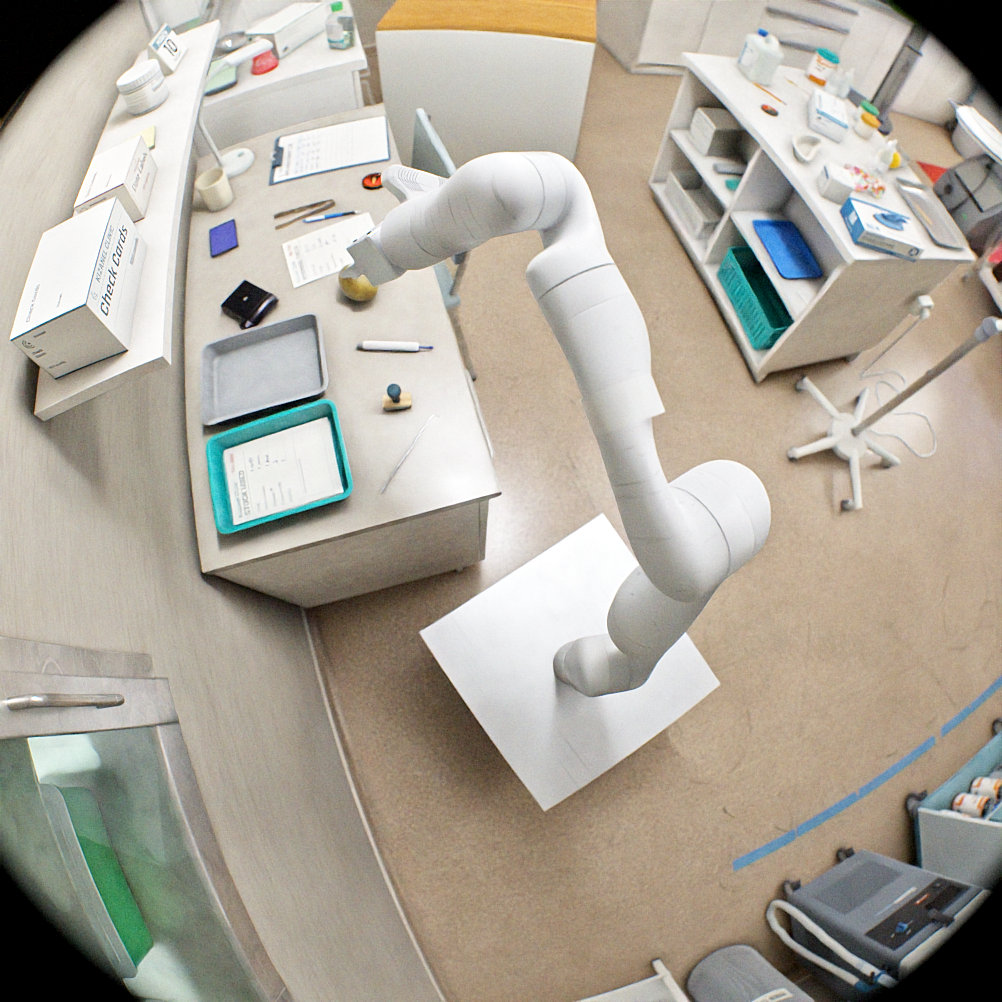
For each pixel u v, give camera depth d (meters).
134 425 0.779
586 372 0.414
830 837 1.443
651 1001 1.154
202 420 0.943
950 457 1.891
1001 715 1.561
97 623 0.549
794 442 1.855
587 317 0.397
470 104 1.753
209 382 0.992
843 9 1.854
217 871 0.509
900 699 1.592
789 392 1.914
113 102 0.678
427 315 1.074
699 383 1.898
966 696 1.591
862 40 2.109
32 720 0.319
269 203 1.162
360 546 1.072
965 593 1.717
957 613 1.692
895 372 1.984
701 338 1.955
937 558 1.755
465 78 1.628
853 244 1.151
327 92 1.253
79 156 0.584
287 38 1.142
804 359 1.807
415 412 1.012
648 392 0.403
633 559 1.145
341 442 0.942
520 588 1.118
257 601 1.196
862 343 1.797
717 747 1.545
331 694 1.540
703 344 1.948
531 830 1.456
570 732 1.039
